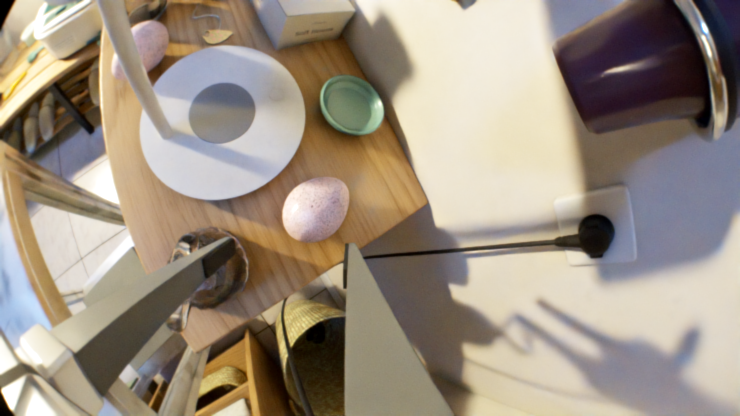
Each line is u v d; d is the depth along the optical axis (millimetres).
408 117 321
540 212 241
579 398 279
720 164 73
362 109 315
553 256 248
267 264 232
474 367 493
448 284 425
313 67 291
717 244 87
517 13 160
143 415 109
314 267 260
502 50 191
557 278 253
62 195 154
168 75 173
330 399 656
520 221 265
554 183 215
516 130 222
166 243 176
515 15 163
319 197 216
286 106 248
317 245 266
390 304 669
